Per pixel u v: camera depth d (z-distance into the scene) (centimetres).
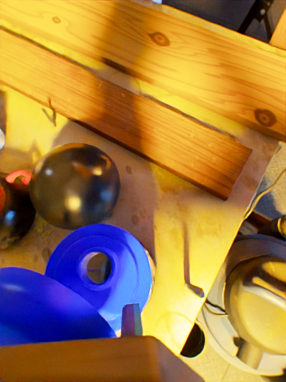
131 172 41.8
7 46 48.1
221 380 106.5
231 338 64.9
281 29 47.4
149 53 46.1
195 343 58.6
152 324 35.3
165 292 36.4
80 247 18.7
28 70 46.3
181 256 37.7
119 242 18.7
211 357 109.0
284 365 64.0
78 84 44.9
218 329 66.3
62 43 49.2
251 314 57.2
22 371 5.9
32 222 38.6
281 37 48.6
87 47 47.2
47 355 6.4
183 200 40.1
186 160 39.9
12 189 35.7
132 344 6.8
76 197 31.2
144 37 47.2
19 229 36.6
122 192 40.9
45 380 5.6
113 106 43.3
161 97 45.6
